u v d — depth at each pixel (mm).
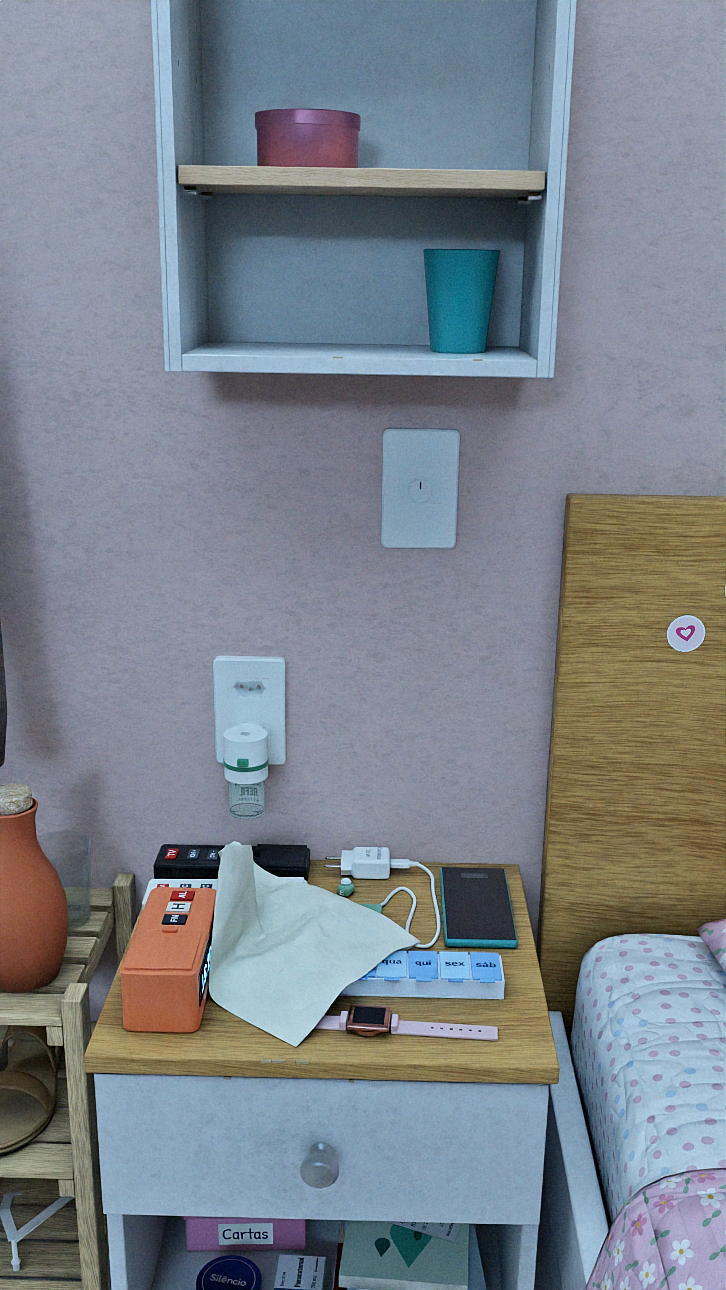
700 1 1108
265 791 1360
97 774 1357
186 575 1284
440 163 1151
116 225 1176
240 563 1279
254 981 1128
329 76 1129
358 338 1202
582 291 1188
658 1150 1016
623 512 1215
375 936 1181
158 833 1378
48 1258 1329
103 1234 1260
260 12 1114
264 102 1137
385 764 1347
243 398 1226
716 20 1112
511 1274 1188
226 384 1222
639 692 1274
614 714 1282
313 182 1006
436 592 1285
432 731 1334
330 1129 1060
